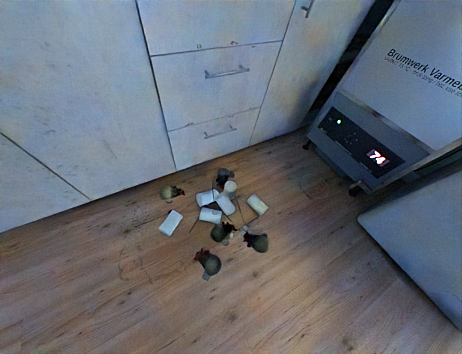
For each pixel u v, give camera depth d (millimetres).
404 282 754
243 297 674
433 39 537
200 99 606
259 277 717
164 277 689
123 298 641
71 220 780
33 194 592
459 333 669
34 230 744
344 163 929
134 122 557
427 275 670
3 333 564
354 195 977
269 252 776
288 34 568
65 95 417
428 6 524
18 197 574
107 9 340
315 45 658
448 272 610
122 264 701
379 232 776
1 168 478
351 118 822
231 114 745
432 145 617
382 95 692
